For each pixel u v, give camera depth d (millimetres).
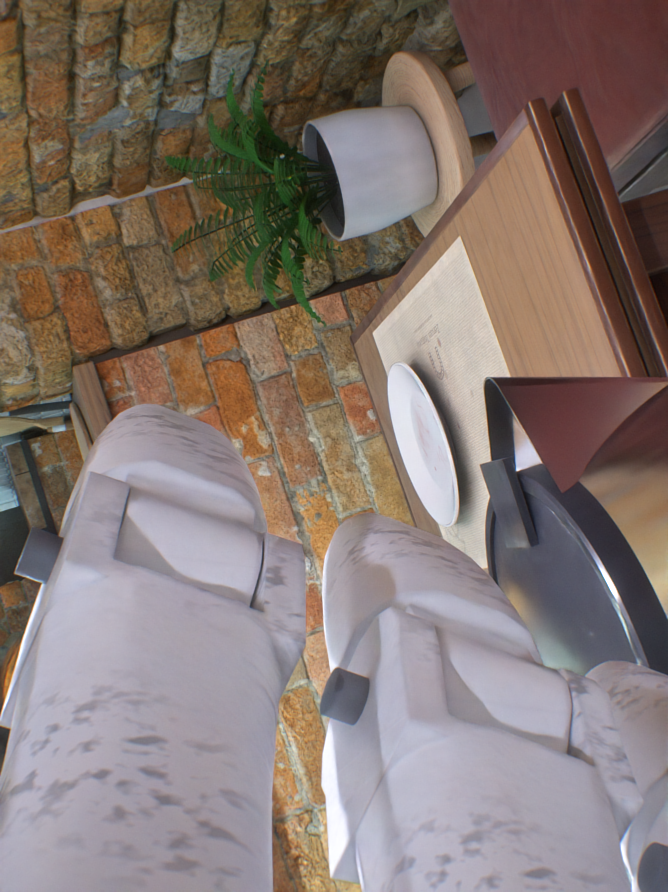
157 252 3319
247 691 79
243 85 2930
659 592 354
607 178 1072
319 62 2918
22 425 4848
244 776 73
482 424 1382
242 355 3328
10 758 75
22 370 3241
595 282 1058
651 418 389
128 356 3278
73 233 3289
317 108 3167
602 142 1664
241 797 71
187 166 2290
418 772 82
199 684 77
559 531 377
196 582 91
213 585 91
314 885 3156
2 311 3231
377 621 97
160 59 2641
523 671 94
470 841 76
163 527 92
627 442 384
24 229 3272
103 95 2714
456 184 2256
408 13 2849
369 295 3391
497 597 107
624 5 1521
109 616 80
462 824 78
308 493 3299
